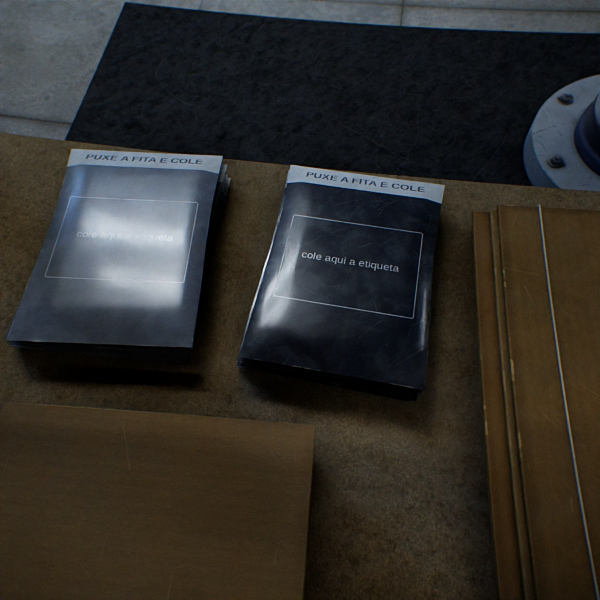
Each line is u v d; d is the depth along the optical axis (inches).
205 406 23.68
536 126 40.88
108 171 27.71
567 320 23.26
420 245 25.28
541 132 40.59
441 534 21.14
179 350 23.53
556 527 19.46
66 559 17.33
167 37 49.39
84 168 27.81
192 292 24.40
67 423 19.36
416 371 22.44
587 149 38.56
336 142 43.19
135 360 24.79
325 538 21.11
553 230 25.48
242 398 23.83
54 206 29.09
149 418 19.38
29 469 18.65
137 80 46.82
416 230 25.67
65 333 23.52
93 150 28.67
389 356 22.61
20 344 24.60
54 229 26.16
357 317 23.51
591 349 22.62
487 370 22.82
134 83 46.65
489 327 23.77
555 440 20.87
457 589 20.29
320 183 27.16
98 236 25.79
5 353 25.08
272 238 27.93
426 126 43.76
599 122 37.49
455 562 20.70
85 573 17.13
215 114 44.86
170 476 18.41
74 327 23.57
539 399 21.63
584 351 22.58
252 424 19.20
